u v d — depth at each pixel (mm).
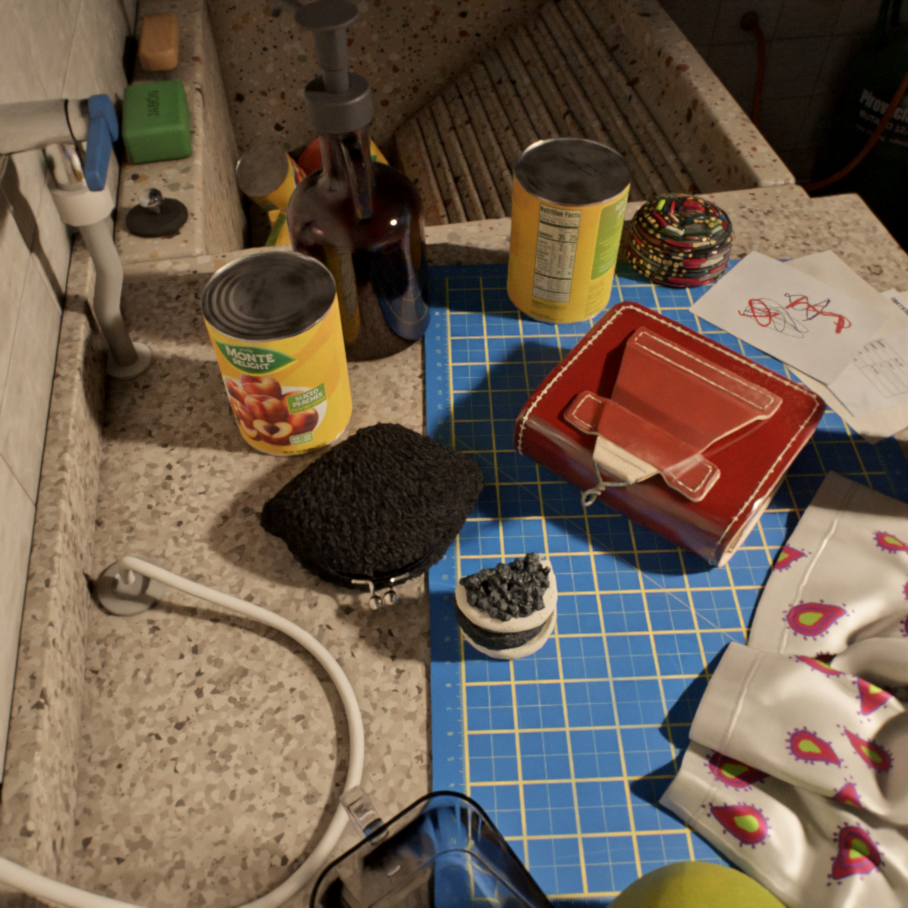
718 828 389
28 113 435
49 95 587
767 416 489
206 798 407
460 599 428
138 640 458
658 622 462
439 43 1150
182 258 689
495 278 638
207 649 455
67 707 413
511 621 419
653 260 625
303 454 536
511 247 591
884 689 431
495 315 613
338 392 521
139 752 420
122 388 573
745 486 462
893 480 521
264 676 445
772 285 632
